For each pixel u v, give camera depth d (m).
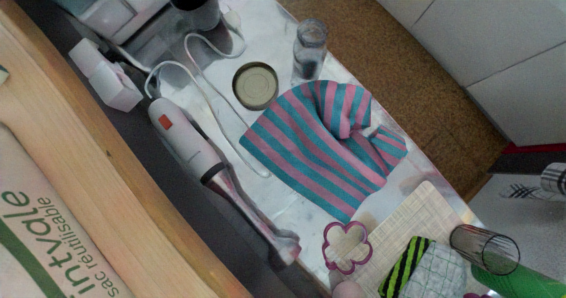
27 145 0.282
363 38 1.425
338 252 0.467
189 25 0.509
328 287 0.463
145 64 0.505
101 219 0.273
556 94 0.912
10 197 0.222
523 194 0.847
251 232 0.474
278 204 0.477
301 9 1.447
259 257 0.469
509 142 1.358
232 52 0.501
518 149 1.248
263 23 0.505
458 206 0.467
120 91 0.388
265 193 0.479
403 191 0.473
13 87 0.288
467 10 0.961
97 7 0.401
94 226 0.272
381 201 0.472
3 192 0.220
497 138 1.361
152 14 0.499
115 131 0.319
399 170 0.476
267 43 0.501
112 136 0.303
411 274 0.432
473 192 1.297
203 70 0.500
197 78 0.499
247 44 0.502
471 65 1.144
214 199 0.480
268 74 0.494
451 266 0.411
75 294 0.204
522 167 1.134
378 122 0.484
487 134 1.365
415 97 1.391
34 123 0.284
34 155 0.281
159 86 0.500
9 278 0.176
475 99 1.350
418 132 1.376
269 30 0.503
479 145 1.361
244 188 0.481
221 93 0.495
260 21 0.505
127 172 0.277
